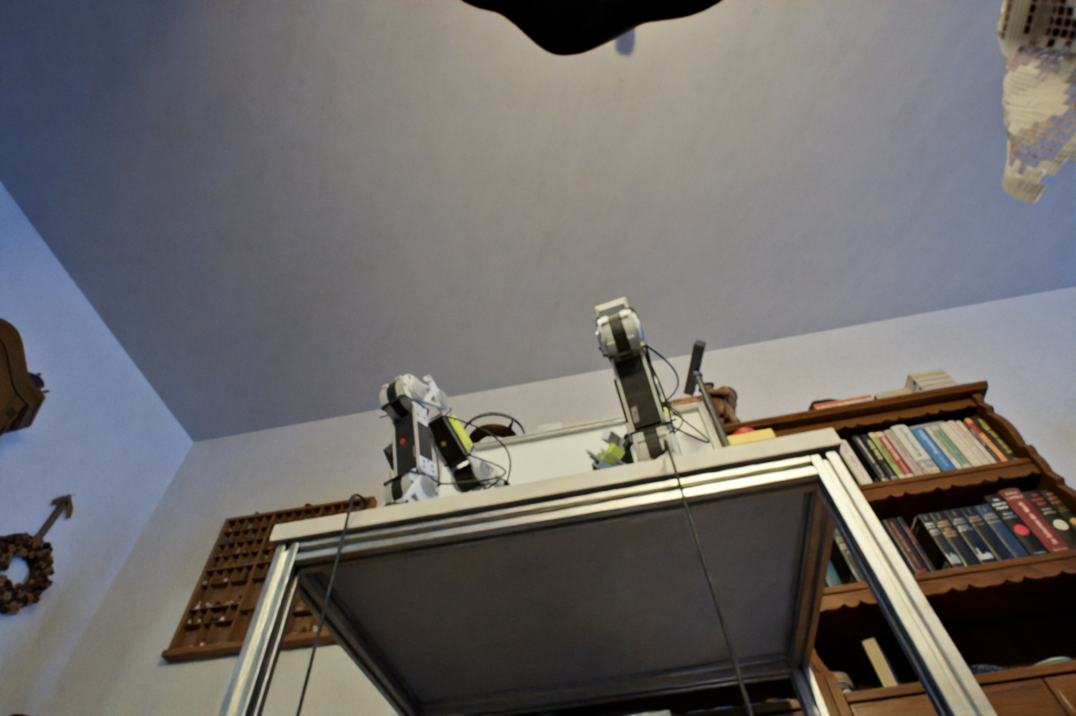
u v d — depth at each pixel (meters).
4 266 2.256
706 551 0.937
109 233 2.446
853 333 2.804
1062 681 1.213
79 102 2.129
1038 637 1.615
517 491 0.859
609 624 1.065
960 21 2.049
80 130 2.189
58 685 2.146
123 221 2.416
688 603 1.030
